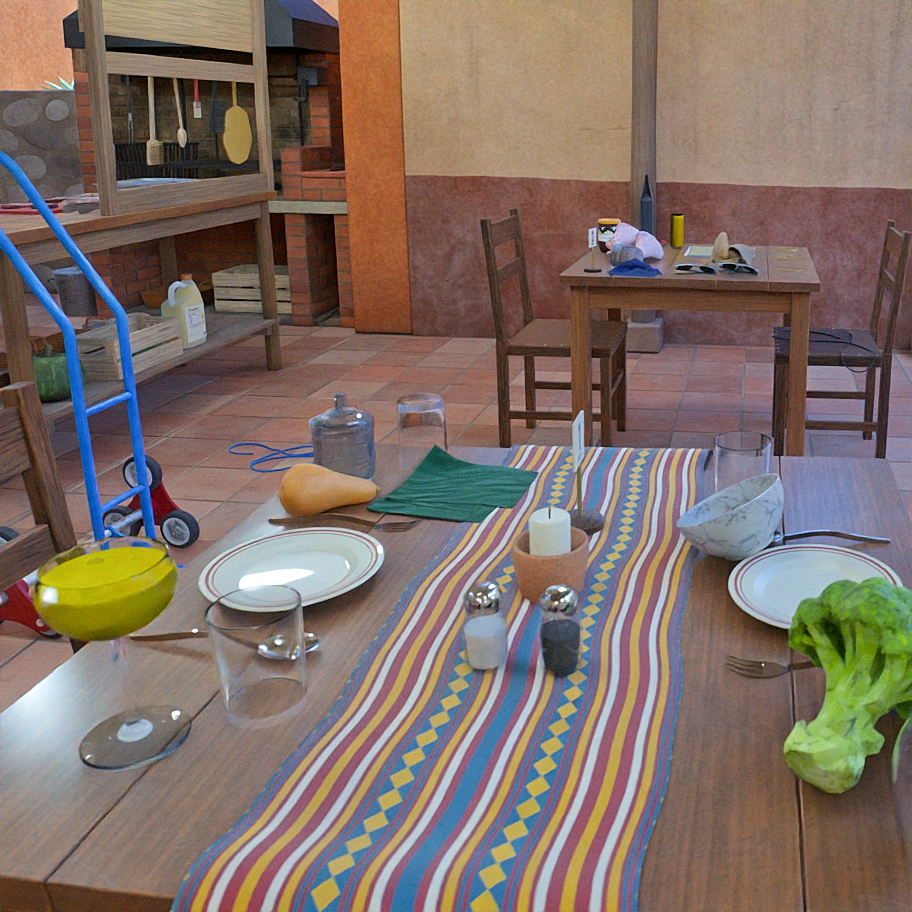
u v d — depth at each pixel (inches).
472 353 187.51
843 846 24.26
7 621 81.49
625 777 26.65
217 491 114.33
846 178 194.07
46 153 224.02
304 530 40.46
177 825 23.53
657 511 45.66
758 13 186.67
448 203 194.41
